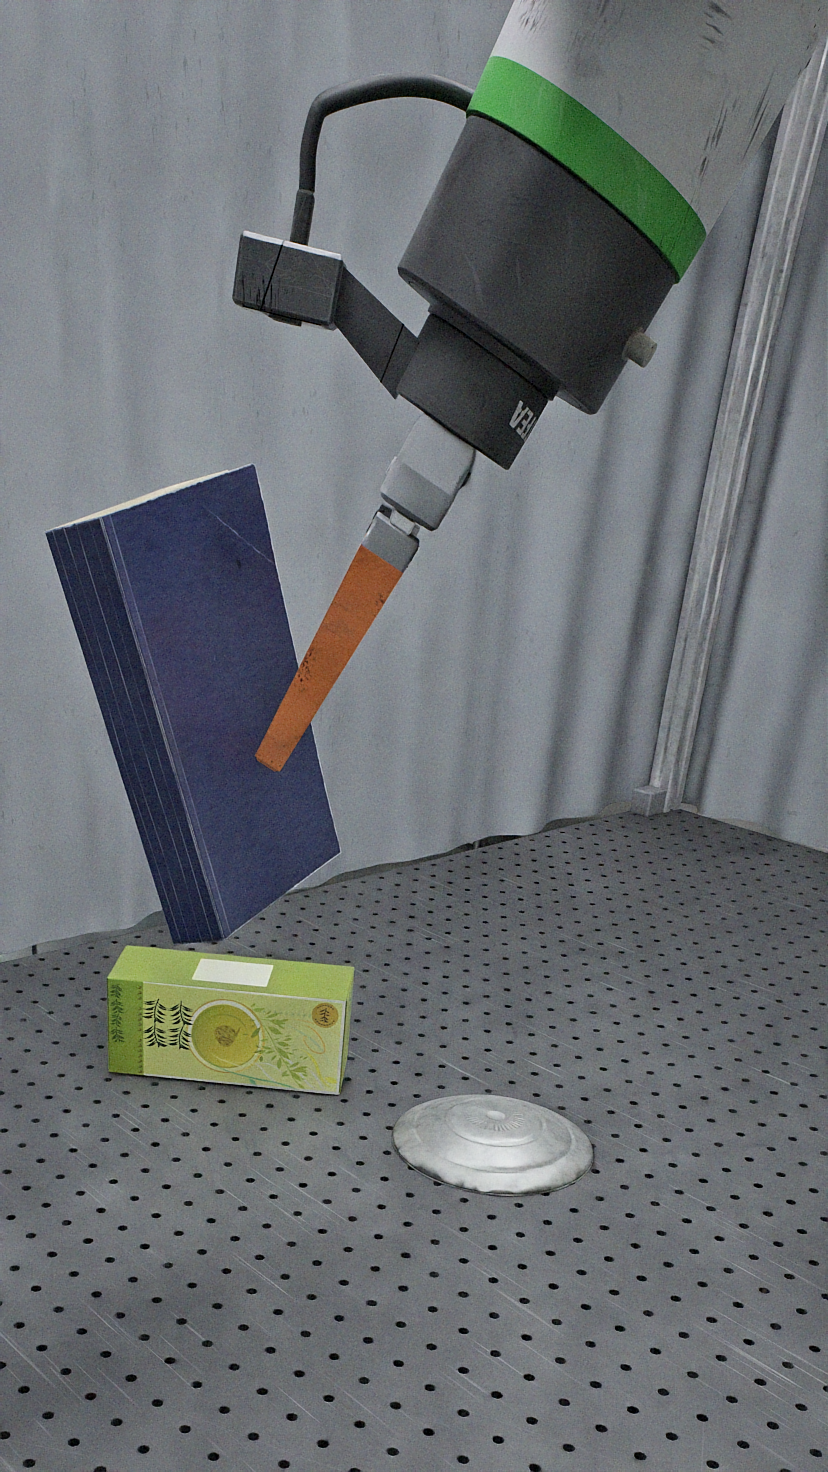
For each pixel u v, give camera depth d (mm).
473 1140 952
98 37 998
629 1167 964
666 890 1452
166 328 1119
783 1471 714
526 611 1477
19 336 1045
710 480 1526
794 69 547
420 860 1629
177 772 618
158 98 1052
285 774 683
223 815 646
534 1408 743
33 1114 995
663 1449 720
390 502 586
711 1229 901
